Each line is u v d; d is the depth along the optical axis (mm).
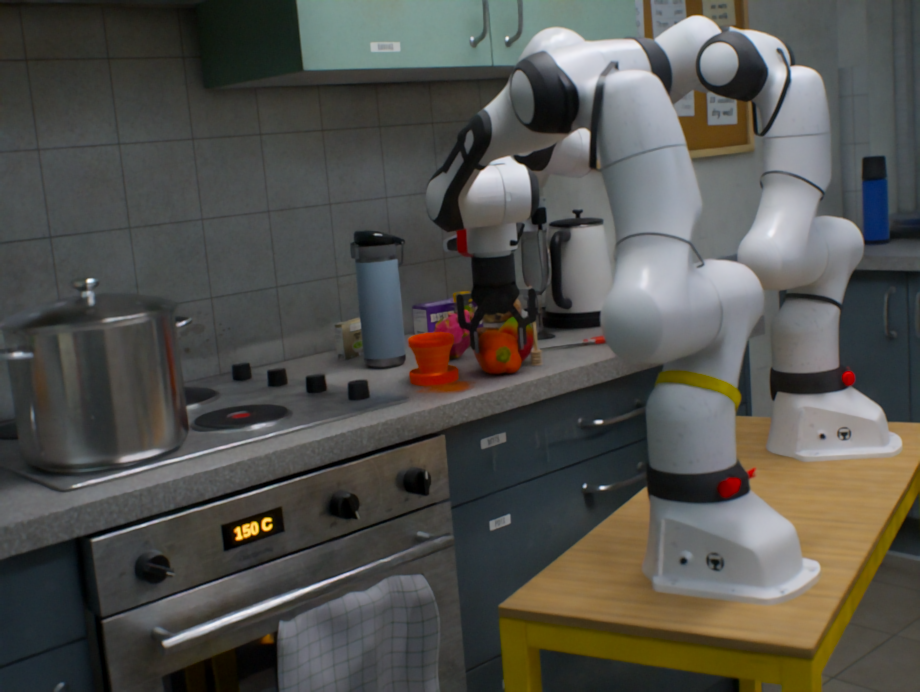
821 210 3728
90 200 2087
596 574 1519
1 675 1447
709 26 1990
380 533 1786
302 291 2404
